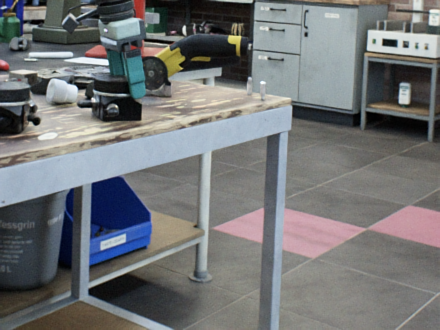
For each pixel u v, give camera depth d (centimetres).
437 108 571.9
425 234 344.2
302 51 602.5
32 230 218.5
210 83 277.6
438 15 549.0
